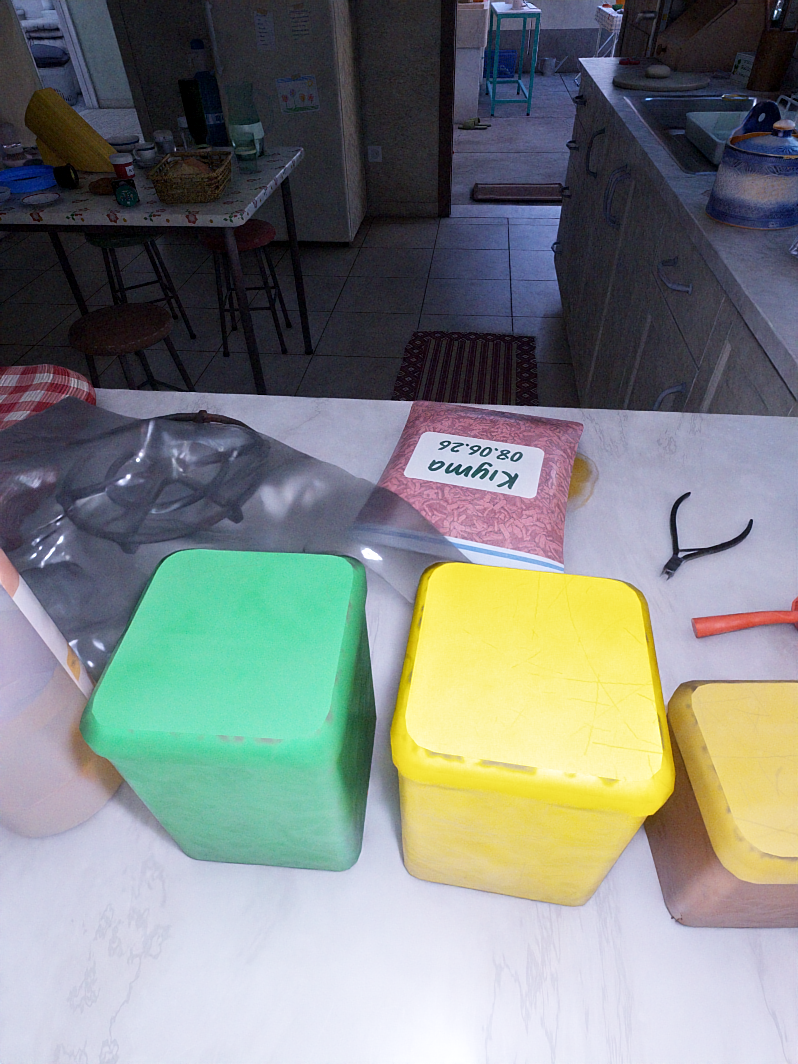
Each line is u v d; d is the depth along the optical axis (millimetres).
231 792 242
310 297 2980
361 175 3552
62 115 1821
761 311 756
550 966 277
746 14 1987
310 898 299
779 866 221
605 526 484
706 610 421
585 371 1984
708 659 393
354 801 276
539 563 427
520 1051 256
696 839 256
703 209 1043
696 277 1041
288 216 2175
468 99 5656
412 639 244
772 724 258
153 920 294
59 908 299
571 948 282
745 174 931
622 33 3024
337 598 256
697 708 264
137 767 232
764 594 430
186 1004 270
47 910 298
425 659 233
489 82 6677
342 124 2998
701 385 989
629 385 1438
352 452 564
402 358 2516
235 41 2783
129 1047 260
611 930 287
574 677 226
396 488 470
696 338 1023
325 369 2465
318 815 252
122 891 303
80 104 7070
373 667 394
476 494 458
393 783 339
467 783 208
